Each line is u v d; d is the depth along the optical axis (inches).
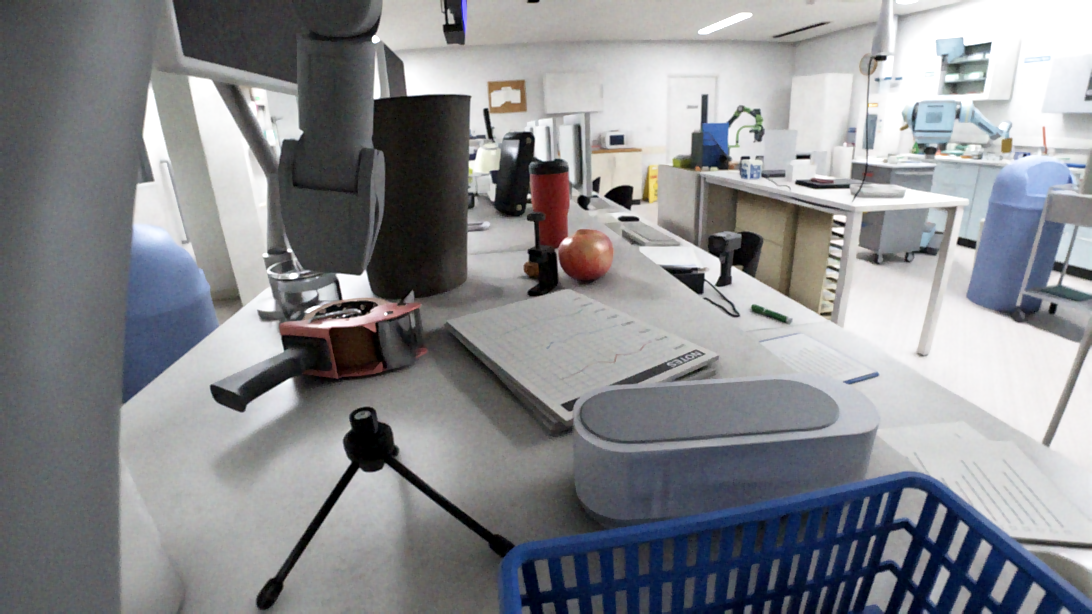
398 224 27.14
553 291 29.10
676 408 11.84
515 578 6.71
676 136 311.36
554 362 18.94
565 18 219.70
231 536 11.75
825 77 250.79
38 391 2.68
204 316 74.96
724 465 10.60
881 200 87.91
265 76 23.34
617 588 7.68
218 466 14.53
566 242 29.65
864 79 245.11
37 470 2.60
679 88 300.90
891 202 85.53
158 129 91.25
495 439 15.54
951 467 24.96
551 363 18.88
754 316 48.09
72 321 2.96
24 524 2.47
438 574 10.63
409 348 20.43
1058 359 92.38
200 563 10.90
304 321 19.85
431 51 274.41
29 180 2.82
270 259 27.22
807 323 45.65
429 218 27.34
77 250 3.06
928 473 24.74
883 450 13.52
